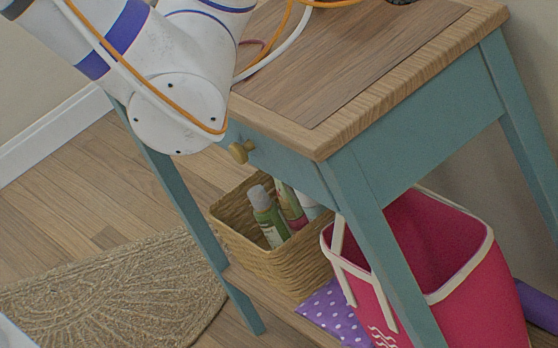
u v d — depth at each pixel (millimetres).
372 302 2244
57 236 3630
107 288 3335
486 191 2448
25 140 3946
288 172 2063
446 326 2164
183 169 3627
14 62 3885
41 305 3396
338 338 2571
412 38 1991
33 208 3793
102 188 3723
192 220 2821
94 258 3455
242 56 2159
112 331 3192
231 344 2994
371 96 1921
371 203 1967
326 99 1960
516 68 2025
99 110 4027
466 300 2166
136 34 1531
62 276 3456
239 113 2037
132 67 1498
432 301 2130
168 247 3361
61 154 3963
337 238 2262
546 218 2159
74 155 3927
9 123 3925
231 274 2866
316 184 1993
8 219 3803
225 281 2900
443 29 1976
